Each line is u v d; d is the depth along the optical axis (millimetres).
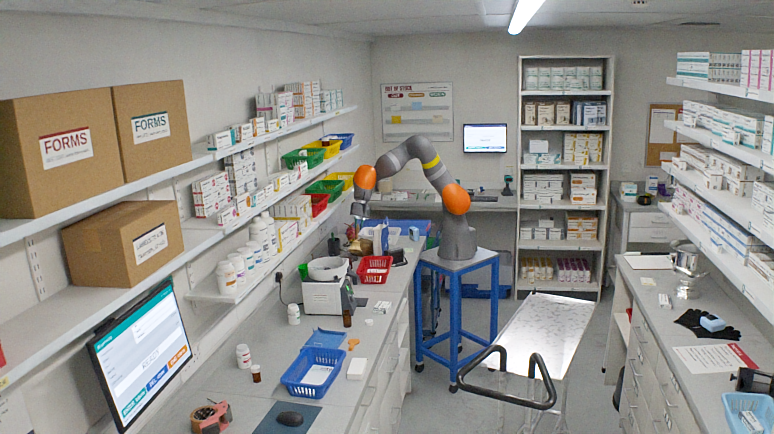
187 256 1585
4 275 1163
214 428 1703
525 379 3567
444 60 4679
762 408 1615
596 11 2681
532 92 4216
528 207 4490
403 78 4795
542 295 2716
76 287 1347
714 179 2295
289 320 2503
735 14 2535
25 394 1212
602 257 4484
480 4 2294
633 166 4613
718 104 2550
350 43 4139
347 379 2047
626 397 2659
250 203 2072
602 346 3905
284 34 2844
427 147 3134
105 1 1410
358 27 3513
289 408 1873
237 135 1934
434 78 4742
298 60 3061
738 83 2286
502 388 2051
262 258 2198
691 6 2273
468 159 4893
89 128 1172
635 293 2654
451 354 3384
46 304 1244
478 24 3645
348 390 1975
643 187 4628
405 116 4870
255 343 2346
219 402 1919
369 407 2252
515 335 2336
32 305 1249
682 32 4205
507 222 4990
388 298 2748
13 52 1162
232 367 2155
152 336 1536
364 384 2011
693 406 1751
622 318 3187
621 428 2989
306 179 2597
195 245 1651
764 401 1613
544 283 4745
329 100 3072
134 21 1618
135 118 1342
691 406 1771
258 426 1776
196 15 1892
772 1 1843
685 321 2301
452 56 4656
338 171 3891
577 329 2351
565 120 4371
